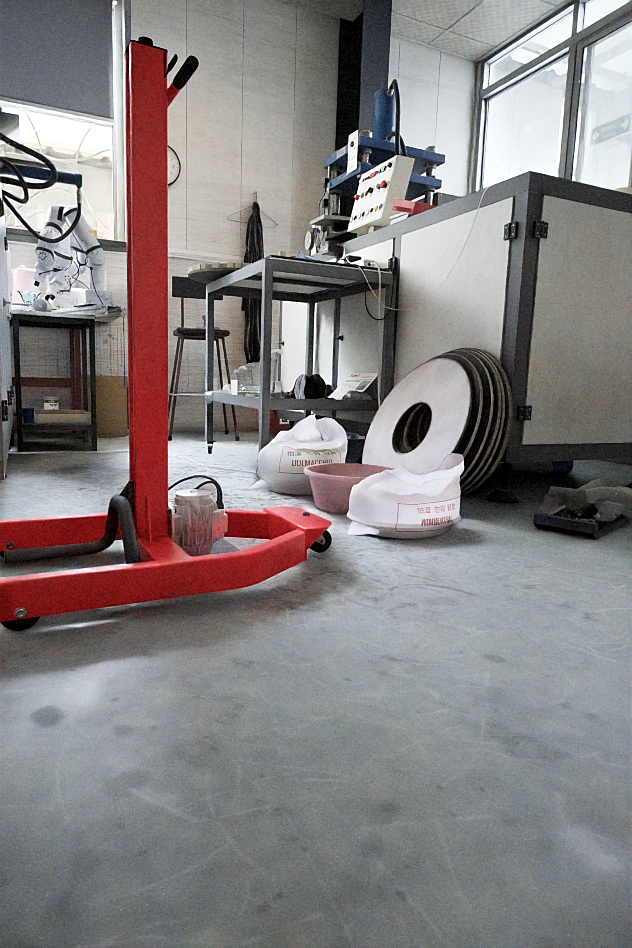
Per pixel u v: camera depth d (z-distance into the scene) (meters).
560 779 0.655
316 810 0.595
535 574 1.364
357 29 4.414
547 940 0.464
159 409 1.212
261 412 2.460
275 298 3.286
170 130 4.059
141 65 1.103
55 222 2.962
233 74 4.175
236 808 0.594
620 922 0.482
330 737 0.717
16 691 0.795
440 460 1.962
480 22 4.422
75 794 0.606
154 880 0.507
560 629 1.060
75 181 2.840
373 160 3.370
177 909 0.480
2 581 0.955
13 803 0.590
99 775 0.636
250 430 4.623
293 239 4.537
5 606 0.957
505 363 2.089
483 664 0.917
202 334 3.826
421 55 4.751
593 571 1.401
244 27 4.159
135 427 1.196
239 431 4.587
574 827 0.584
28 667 0.860
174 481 2.376
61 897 0.487
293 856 0.537
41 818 0.572
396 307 2.681
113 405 3.843
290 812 0.591
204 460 2.984
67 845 0.541
